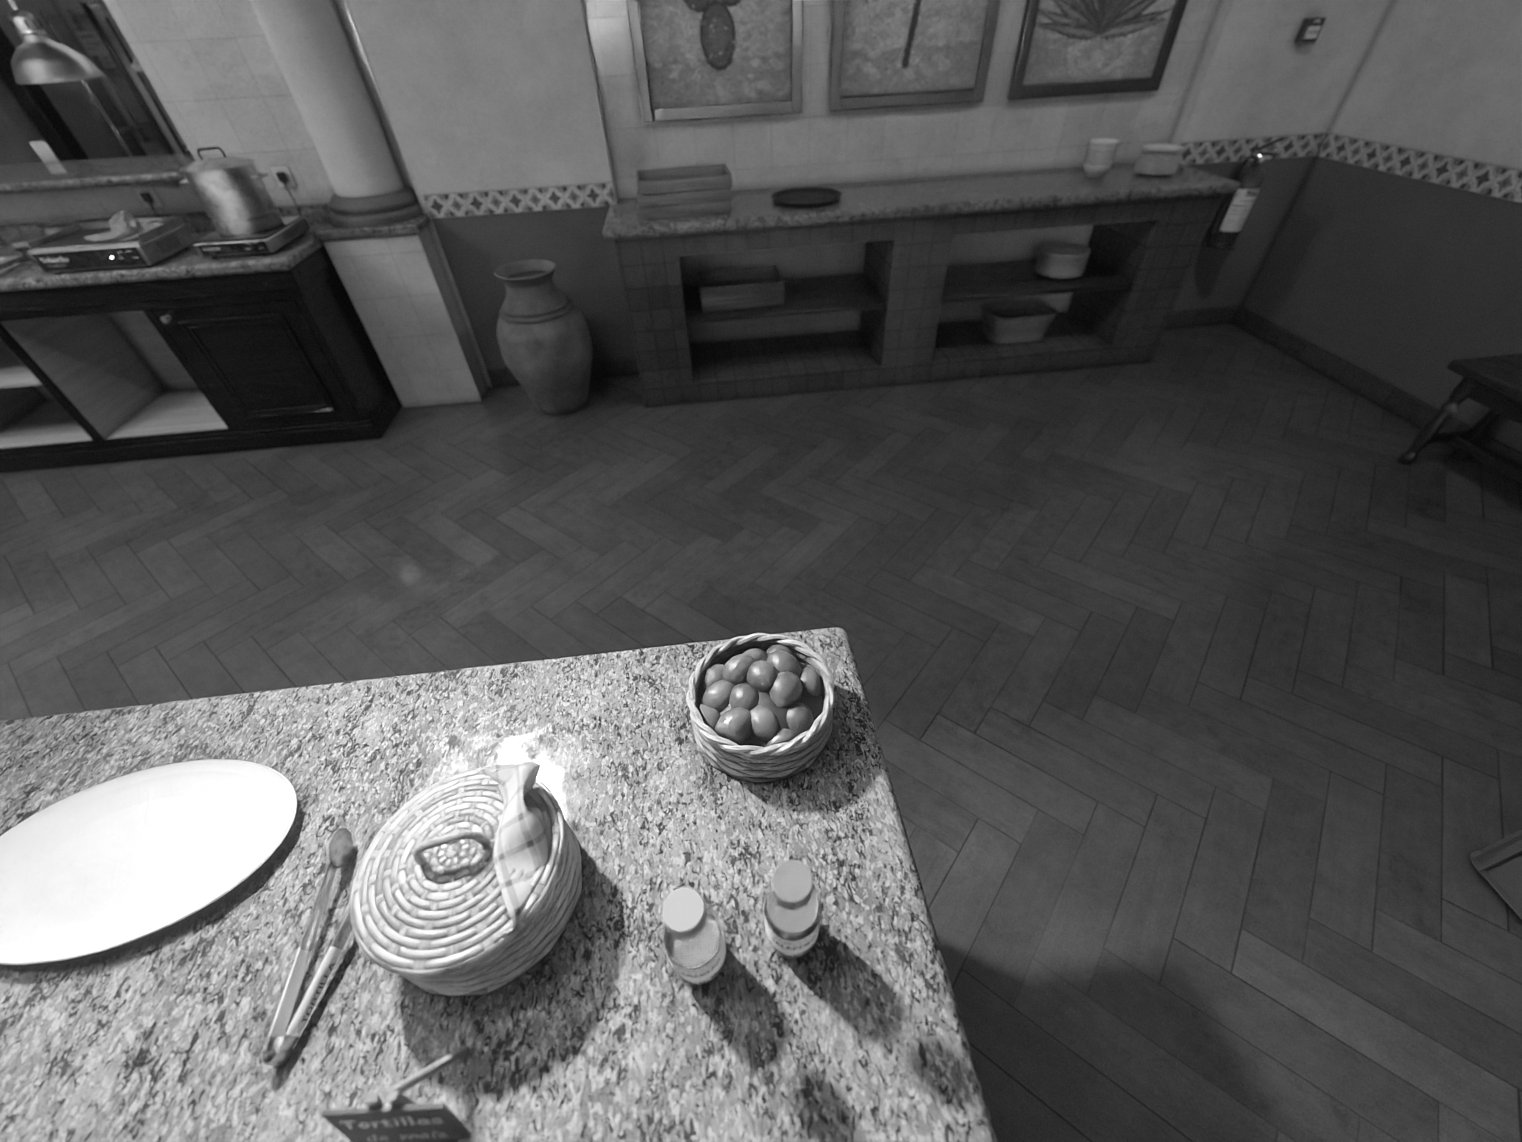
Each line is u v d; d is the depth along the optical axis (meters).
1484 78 2.645
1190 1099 1.245
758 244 2.958
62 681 2.166
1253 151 3.325
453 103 2.808
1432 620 2.129
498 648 2.200
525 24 2.655
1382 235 3.096
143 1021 0.615
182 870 0.718
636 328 3.167
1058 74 3.054
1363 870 1.548
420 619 2.321
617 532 2.660
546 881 0.605
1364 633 2.099
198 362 2.972
